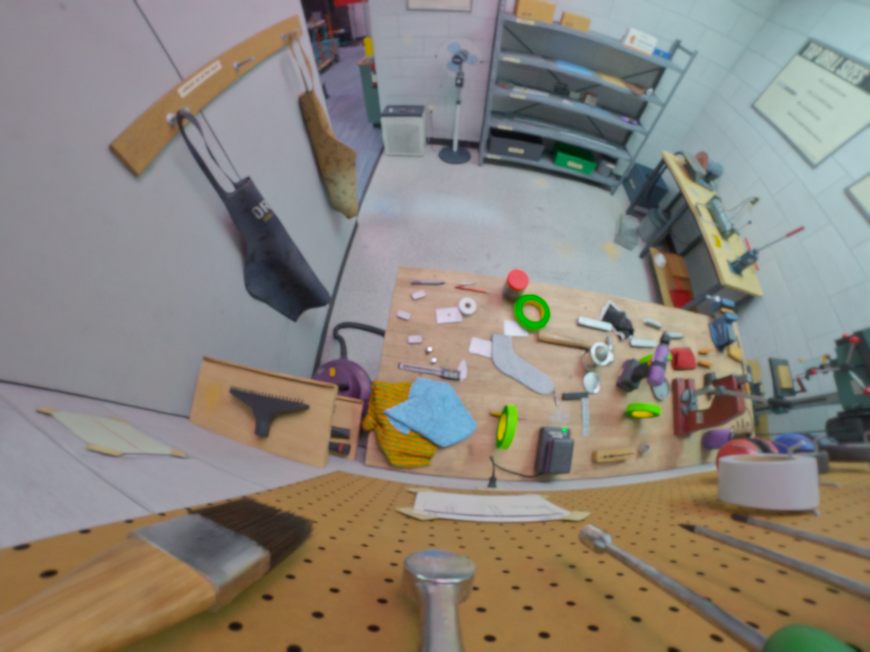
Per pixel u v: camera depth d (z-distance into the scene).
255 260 0.967
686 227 1.962
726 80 1.122
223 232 0.785
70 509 0.084
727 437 0.672
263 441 0.624
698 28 0.931
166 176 0.484
